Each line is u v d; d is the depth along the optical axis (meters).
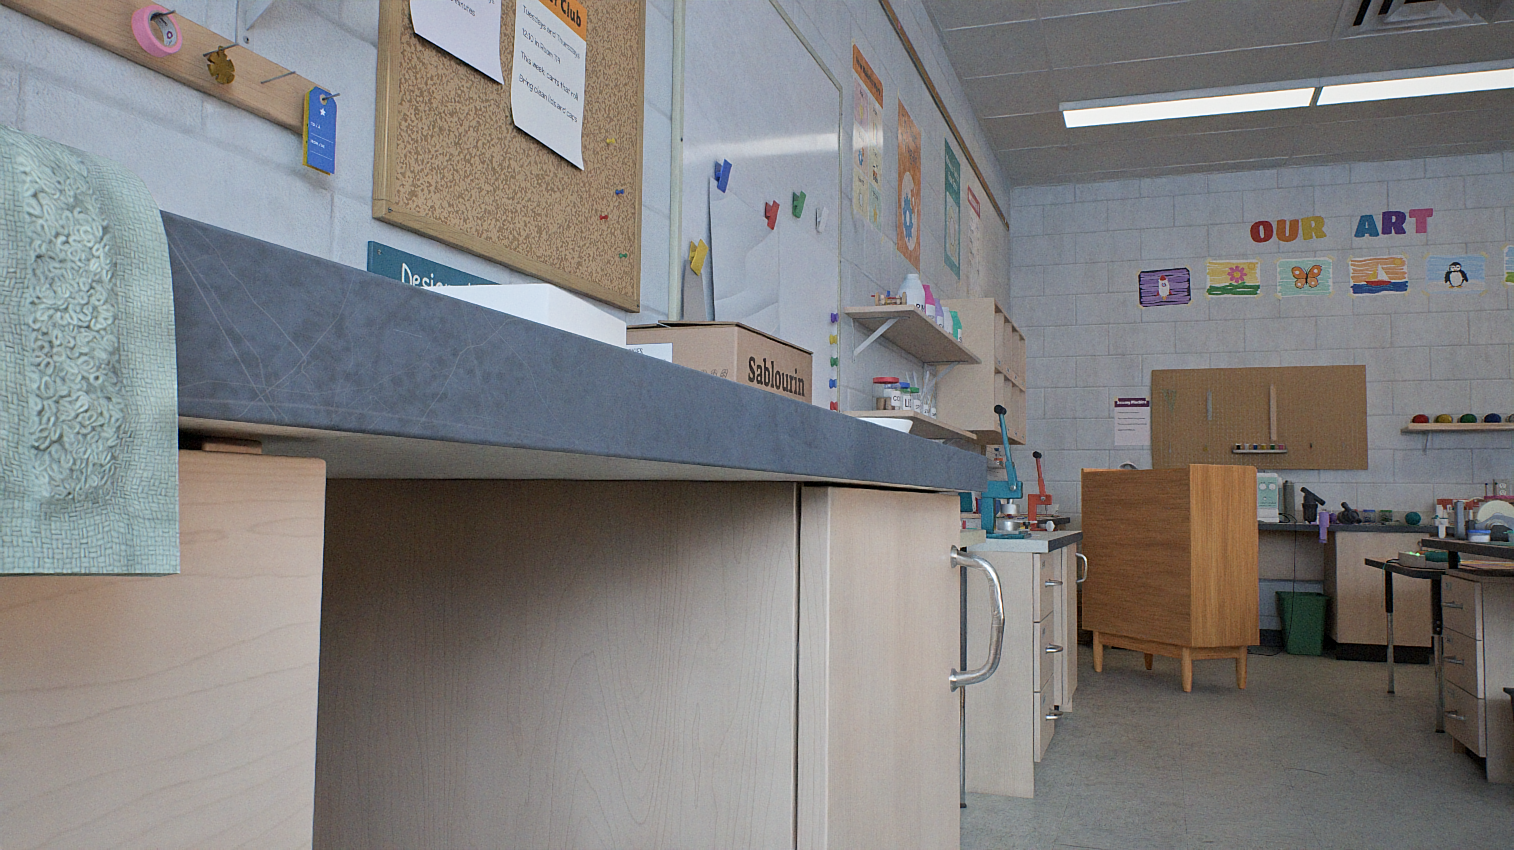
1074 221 7.533
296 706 0.254
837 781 0.675
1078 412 7.447
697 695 0.681
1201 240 7.273
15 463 0.150
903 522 0.853
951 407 5.032
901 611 0.844
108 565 0.161
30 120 1.013
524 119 1.761
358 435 0.248
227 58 1.203
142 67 1.125
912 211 4.614
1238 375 7.122
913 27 4.681
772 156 2.911
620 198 2.082
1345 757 3.867
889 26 4.260
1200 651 5.241
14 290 0.154
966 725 3.341
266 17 1.282
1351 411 6.907
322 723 0.764
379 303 0.243
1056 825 2.995
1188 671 5.196
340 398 0.231
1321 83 5.622
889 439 0.698
